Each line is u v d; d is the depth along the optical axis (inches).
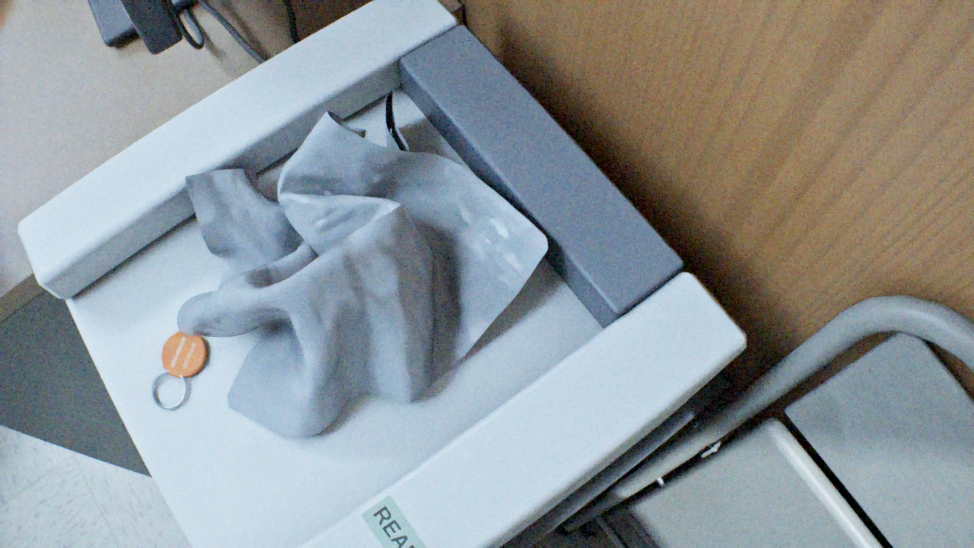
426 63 20.43
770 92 16.05
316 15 27.26
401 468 17.73
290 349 18.07
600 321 18.74
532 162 19.14
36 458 49.31
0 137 25.58
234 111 19.95
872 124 13.83
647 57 19.49
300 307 15.70
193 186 18.65
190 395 18.47
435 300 19.18
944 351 15.45
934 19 11.07
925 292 15.06
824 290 18.51
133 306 19.44
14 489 48.36
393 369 17.30
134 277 19.77
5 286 23.14
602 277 17.88
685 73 18.45
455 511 15.82
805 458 21.23
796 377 19.05
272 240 19.12
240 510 17.34
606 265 18.00
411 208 19.69
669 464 28.38
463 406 18.31
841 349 17.12
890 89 12.88
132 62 26.70
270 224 19.06
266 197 19.86
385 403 18.36
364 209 17.78
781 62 15.15
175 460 17.81
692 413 25.98
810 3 13.40
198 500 17.42
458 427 18.11
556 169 19.05
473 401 18.36
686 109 19.37
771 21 14.66
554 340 18.93
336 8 27.38
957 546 16.48
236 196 18.93
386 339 17.18
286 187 18.27
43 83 26.51
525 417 16.61
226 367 18.76
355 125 21.53
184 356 18.69
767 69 15.68
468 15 27.78
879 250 15.74
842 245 16.85
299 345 17.44
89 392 31.64
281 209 19.33
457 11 27.40
